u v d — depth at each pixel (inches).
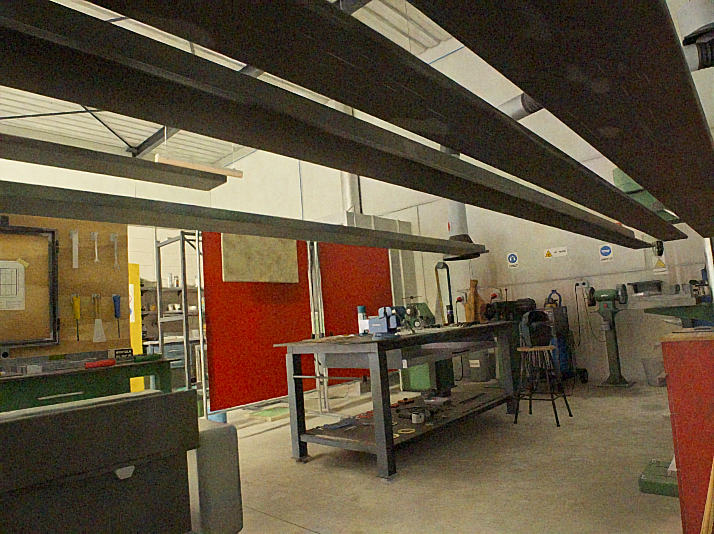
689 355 63.90
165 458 19.10
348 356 130.45
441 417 132.82
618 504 84.31
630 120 9.65
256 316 171.86
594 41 6.55
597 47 6.72
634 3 5.72
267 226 17.34
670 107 9.09
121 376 69.50
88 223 85.69
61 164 9.51
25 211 12.62
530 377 160.76
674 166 13.43
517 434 138.64
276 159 384.92
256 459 134.91
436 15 5.74
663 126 10.12
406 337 114.17
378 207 310.00
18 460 14.39
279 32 5.83
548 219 20.57
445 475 109.08
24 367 64.11
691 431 63.40
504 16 5.85
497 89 254.53
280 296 181.43
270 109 8.06
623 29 6.29
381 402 108.11
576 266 224.84
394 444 110.77
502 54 6.76
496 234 253.37
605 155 11.94
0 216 75.25
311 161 10.72
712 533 61.15
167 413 18.27
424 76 7.25
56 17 6.89
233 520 24.98
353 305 211.97
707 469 61.93
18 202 11.76
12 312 74.89
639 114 9.35
